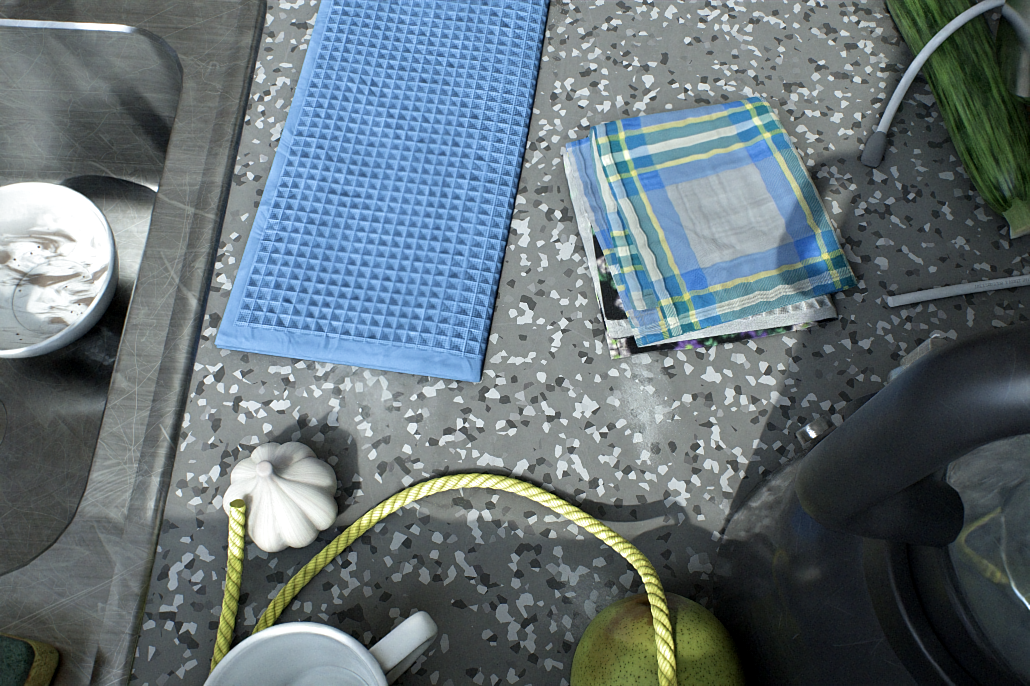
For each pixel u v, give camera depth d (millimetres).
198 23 576
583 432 475
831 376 490
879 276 514
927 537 223
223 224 521
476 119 547
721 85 566
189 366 484
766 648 360
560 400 482
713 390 485
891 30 585
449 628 435
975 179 526
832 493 192
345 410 478
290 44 573
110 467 461
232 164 535
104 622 431
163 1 583
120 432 469
